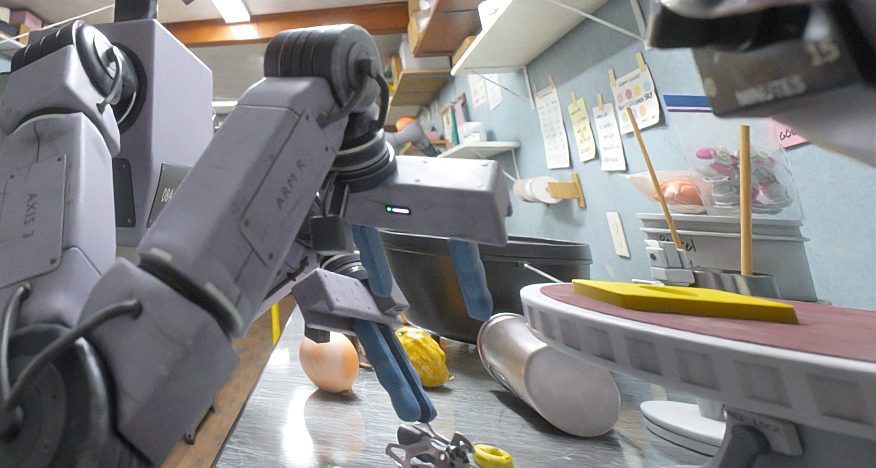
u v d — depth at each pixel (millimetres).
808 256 822
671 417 578
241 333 287
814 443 351
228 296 274
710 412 575
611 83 1361
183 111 688
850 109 175
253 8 3479
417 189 365
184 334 254
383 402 645
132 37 619
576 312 400
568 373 590
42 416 236
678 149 1117
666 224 785
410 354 716
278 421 576
